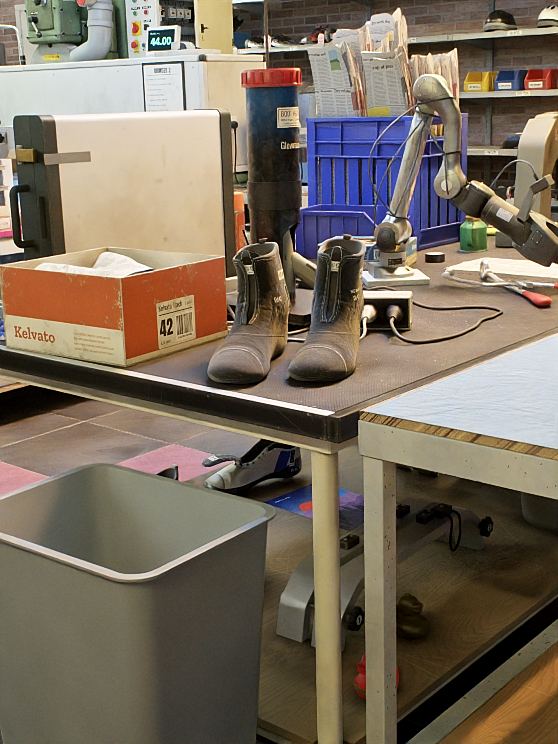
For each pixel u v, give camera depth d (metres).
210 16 6.143
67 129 2.328
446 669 2.044
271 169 2.263
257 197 2.285
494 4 7.289
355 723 1.878
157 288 1.938
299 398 1.671
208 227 2.655
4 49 10.708
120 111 5.762
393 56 3.079
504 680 1.980
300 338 2.086
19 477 3.704
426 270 2.842
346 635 2.181
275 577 2.453
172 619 1.504
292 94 2.246
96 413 4.437
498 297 2.440
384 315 2.133
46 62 6.483
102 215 2.425
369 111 3.188
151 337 1.941
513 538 2.630
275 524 2.756
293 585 2.195
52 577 1.546
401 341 2.036
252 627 1.661
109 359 1.918
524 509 2.723
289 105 2.245
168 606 1.492
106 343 1.914
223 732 1.652
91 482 1.882
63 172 2.336
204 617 1.561
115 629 1.486
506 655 2.448
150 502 1.824
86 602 1.511
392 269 2.648
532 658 2.054
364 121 3.196
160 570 1.456
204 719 1.607
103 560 1.909
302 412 1.608
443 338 2.028
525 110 7.309
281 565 2.514
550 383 1.672
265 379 1.790
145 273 1.908
